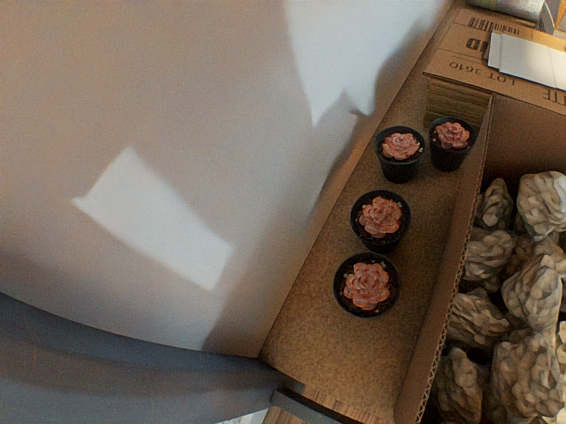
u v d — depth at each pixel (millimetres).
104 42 107
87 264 135
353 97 501
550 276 253
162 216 198
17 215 80
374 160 561
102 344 115
